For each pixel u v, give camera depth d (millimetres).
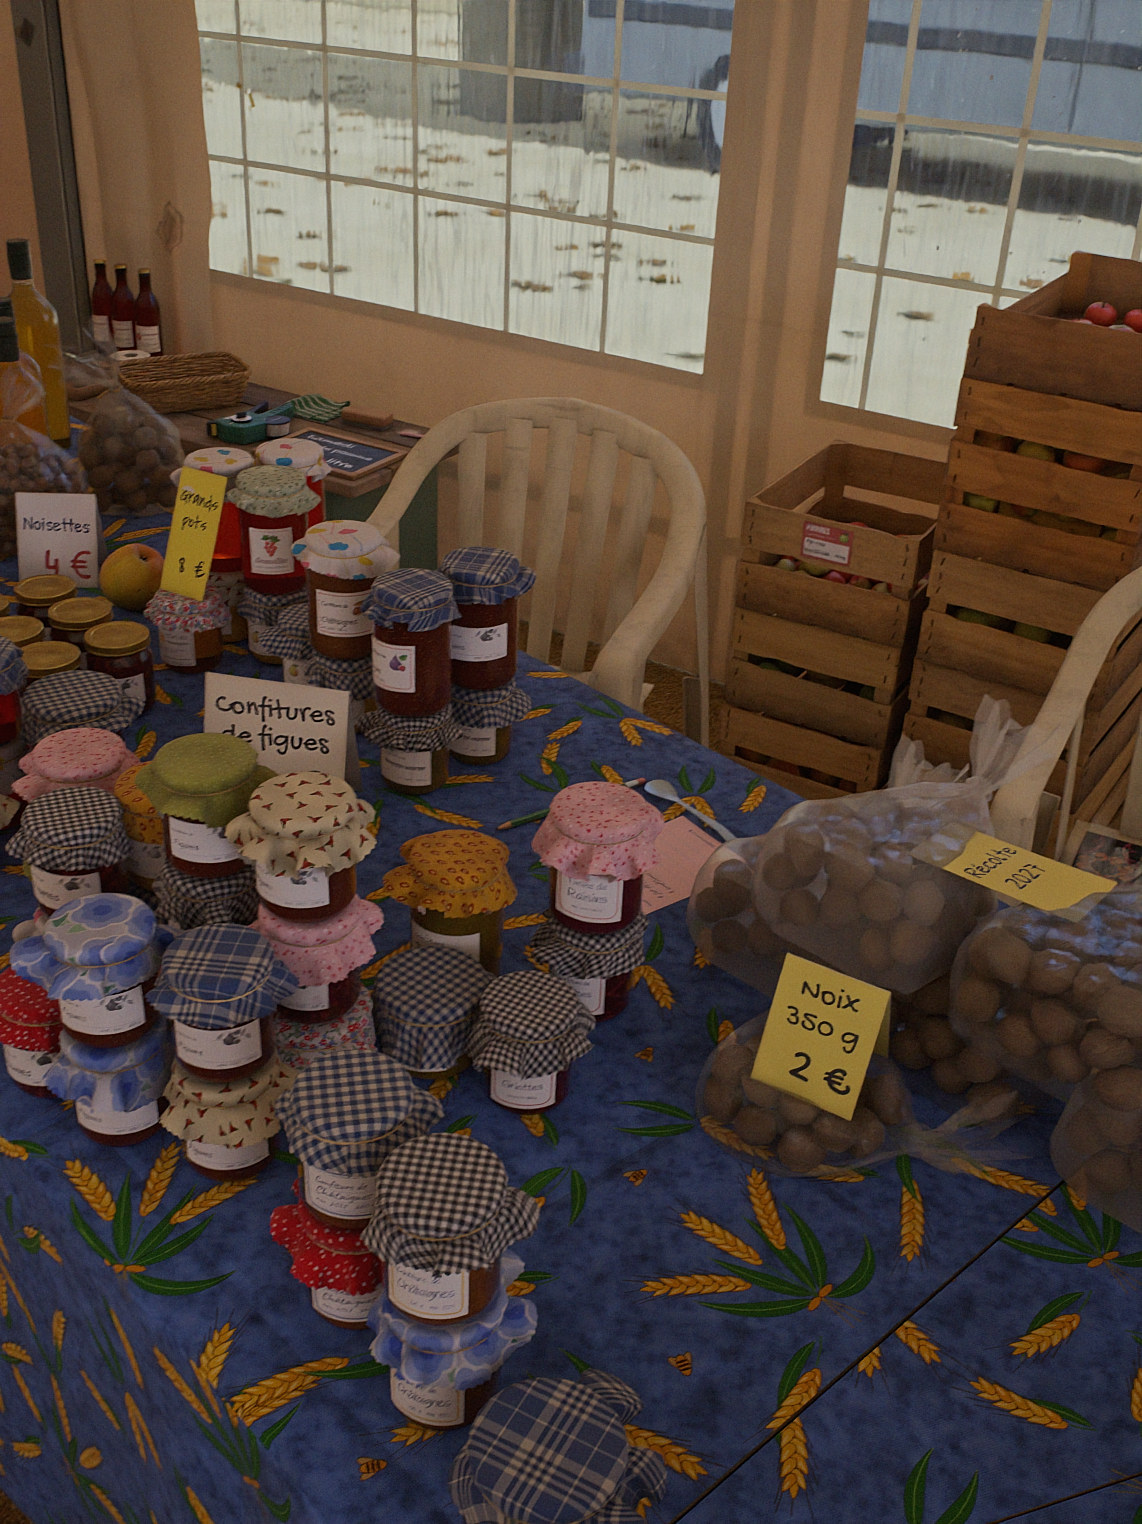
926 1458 908
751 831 1493
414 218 3421
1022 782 1820
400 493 2456
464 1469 831
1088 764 2473
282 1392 930
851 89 2782
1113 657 2376
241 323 3823
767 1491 885
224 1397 929
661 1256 1032
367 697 1593
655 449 2384
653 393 3262
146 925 1035
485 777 1561
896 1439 918
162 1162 1088
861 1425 926
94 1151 1095
